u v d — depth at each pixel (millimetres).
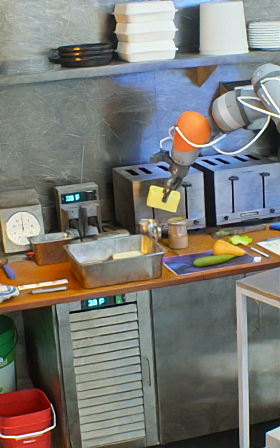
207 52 3634
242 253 3254
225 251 3223
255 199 3652
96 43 3621
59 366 3085
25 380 3854
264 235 3507
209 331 3197
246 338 2978
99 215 3645
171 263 3242
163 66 3483
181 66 3504
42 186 3773
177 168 3327
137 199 3505
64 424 3141
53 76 3368
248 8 3860
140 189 3499
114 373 3138
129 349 3141
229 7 3569
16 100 3661
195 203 3579
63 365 3069
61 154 3766
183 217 3439
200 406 3258
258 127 3816
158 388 3189
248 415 3052
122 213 3694
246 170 3612
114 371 3140
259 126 3815
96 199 3666
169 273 3138
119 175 3660
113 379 3147
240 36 3611
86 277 3013
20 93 3659
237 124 3145
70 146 3770
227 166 3642
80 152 3788
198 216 3595
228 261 3218
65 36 3660
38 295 3003
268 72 2972
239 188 3620
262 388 3318
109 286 3047
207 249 3382
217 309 3186
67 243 3322
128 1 3702
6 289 2942
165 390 3200
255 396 3318
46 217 3801
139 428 3214
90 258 3246
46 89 3687
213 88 3895
